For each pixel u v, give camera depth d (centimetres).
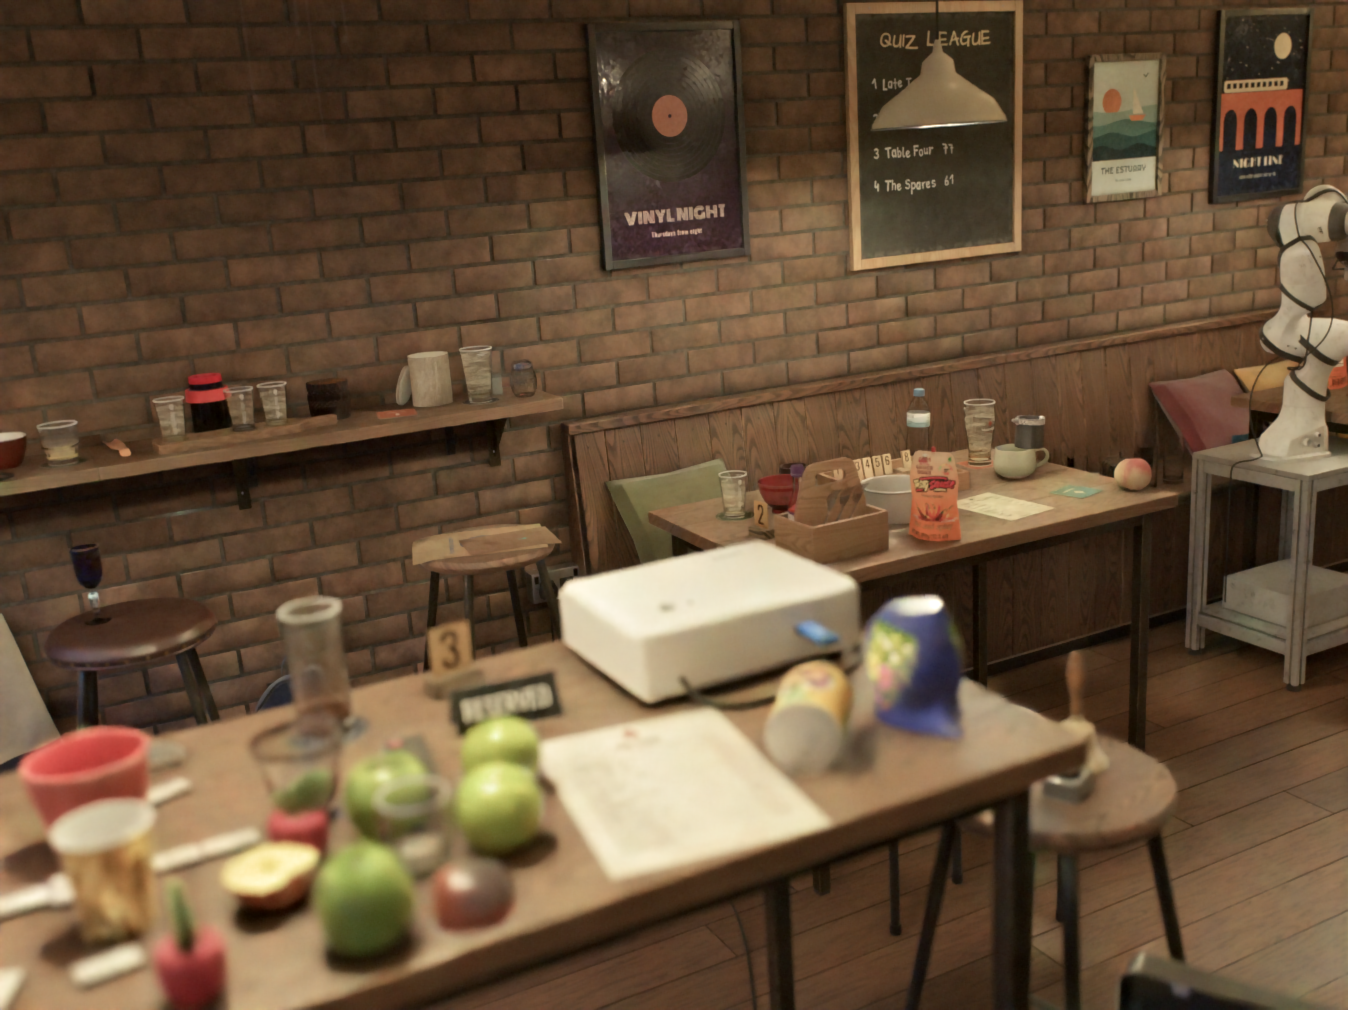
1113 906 281.0
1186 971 139.0
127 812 113.3
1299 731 354.6
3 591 310.7
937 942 272.5
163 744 143.3
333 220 328.3
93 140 300.3
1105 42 430.3
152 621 266.8
